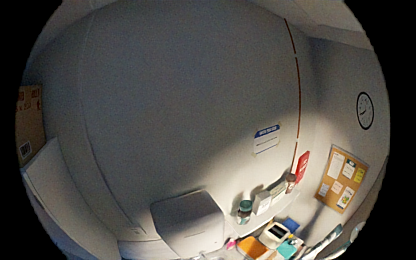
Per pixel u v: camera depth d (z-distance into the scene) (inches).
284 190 28.74
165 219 16.10
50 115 9.23
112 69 14.06
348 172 20.07
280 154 30.96
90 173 15.32
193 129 20.53
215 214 16.92
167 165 20.28
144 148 18.38
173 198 20.63
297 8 12.24
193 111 19.89
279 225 30.62
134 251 21.64
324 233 19.72
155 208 18.16
